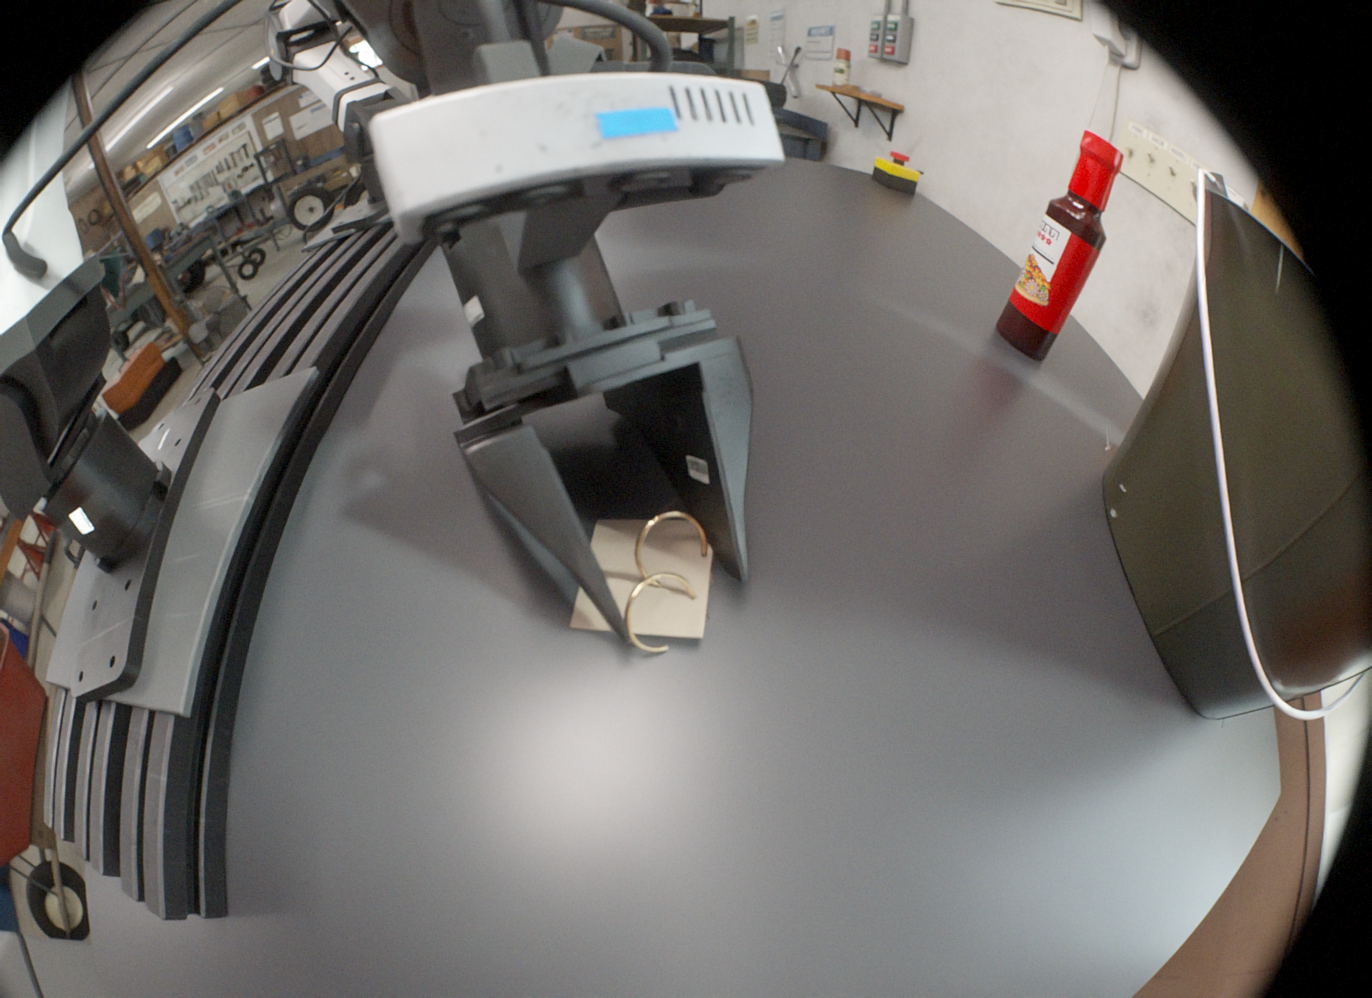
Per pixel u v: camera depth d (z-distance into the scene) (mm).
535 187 65
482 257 123
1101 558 181
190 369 2187
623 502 204
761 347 258
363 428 240
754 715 159
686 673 167
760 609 178
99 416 109
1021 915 109
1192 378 90
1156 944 70
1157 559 143
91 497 109
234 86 2475
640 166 68
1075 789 129
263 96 2345
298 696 166
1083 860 112
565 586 186
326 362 233
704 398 138
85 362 82
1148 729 132
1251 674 74
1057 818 125
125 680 115
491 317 135
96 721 119
